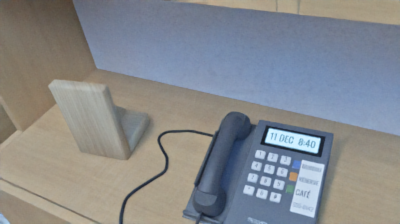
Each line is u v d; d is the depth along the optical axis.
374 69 0.595
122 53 0.869
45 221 0.668
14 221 0.794
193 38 0.735
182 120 0.757
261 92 0.741
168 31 0.755
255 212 0.536
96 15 0.827
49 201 0.646
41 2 0.761
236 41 0.690
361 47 0.582
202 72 0.784
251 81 0.735
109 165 0.684
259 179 0.567
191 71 0.798
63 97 0.618
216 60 0.744
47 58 0.806
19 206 0.688
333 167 0.618
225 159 0.569
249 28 0.658
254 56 0.692
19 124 0.778
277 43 0.650
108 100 0.598
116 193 0.631
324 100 0.681
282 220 0.520
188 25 0.720
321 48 0.616
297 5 0.315
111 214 0.599
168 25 0.744
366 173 0.600
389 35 0.549
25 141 0.767
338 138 0.666
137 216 0.590
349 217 0.543
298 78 0.677
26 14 0.736
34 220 0.703
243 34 0.672
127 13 0.777
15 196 0.657
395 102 0.615
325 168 0.556
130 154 0.693
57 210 0.621
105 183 0.652
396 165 0.605
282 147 0.593
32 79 0.783
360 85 0.626
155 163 0.674
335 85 0.649
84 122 0.647
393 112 0.629
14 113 0.761
